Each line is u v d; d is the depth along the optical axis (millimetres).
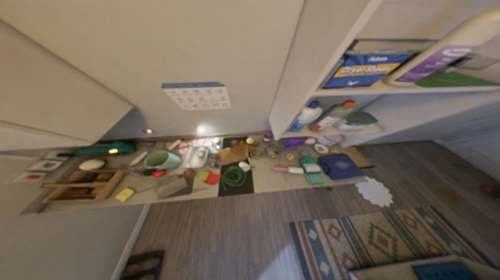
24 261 570
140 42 318
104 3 246
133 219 1107
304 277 962
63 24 272
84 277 761
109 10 257
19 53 273
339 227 1193
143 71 398
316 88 274
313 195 1405
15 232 556
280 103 499
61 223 691
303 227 1188
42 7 245
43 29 277
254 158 871
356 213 1285
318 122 548
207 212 1265
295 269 993
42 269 616
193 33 308
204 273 968
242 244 1095
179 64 385
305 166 784
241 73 438
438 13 302
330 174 777
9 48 262
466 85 322
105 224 895
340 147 952
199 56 366
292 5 273
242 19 289
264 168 816
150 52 344
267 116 768
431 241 1132
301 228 1182
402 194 1432
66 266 694
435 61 248
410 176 1597
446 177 1597
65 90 339
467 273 922
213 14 276
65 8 249
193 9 266
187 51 349
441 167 1704
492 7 307
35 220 609
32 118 282
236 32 314
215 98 556
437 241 1133
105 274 867
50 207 632
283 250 1072
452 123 1239
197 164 826
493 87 329
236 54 369
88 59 348
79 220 763
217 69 414
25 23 265
